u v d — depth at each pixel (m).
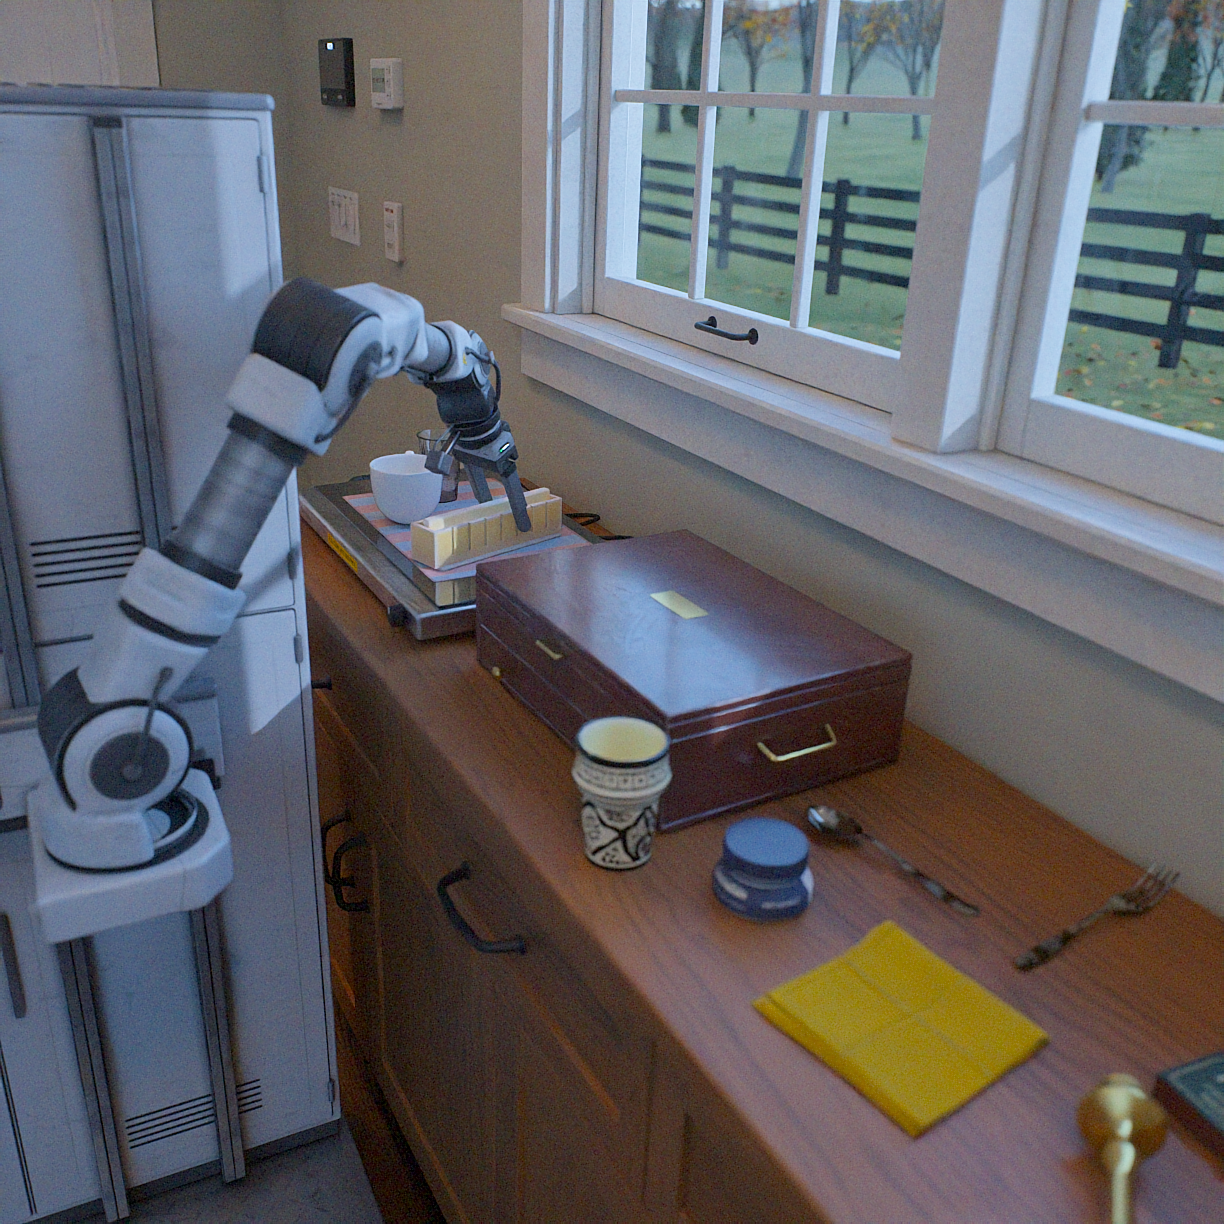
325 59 2.625
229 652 1.287
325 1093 1.573
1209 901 1.023
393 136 2.400
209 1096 1.489
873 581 1.338
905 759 1.215
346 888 1.752
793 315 1.488
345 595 1.557
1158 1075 0.800
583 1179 1.105
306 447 1.077
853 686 1.128
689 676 1.092
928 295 1.177
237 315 1.163
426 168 2.277
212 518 1.055
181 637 1.048
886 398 1.355
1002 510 1.095
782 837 0.983
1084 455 1.131
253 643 1.297
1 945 1.286
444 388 1.427
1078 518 1.029
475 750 1.202
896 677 1.155
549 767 1.176
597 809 0.997
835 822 1.096
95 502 1.168
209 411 1.185
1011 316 1.166
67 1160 1.432
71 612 1.197
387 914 1.570
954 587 1.228
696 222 1.639
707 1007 0.872
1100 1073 0.826
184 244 1.119
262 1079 1.517
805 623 1.213
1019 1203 0.725
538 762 1.184
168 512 1.185
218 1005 1.413
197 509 1.060
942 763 1.210
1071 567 1.072
